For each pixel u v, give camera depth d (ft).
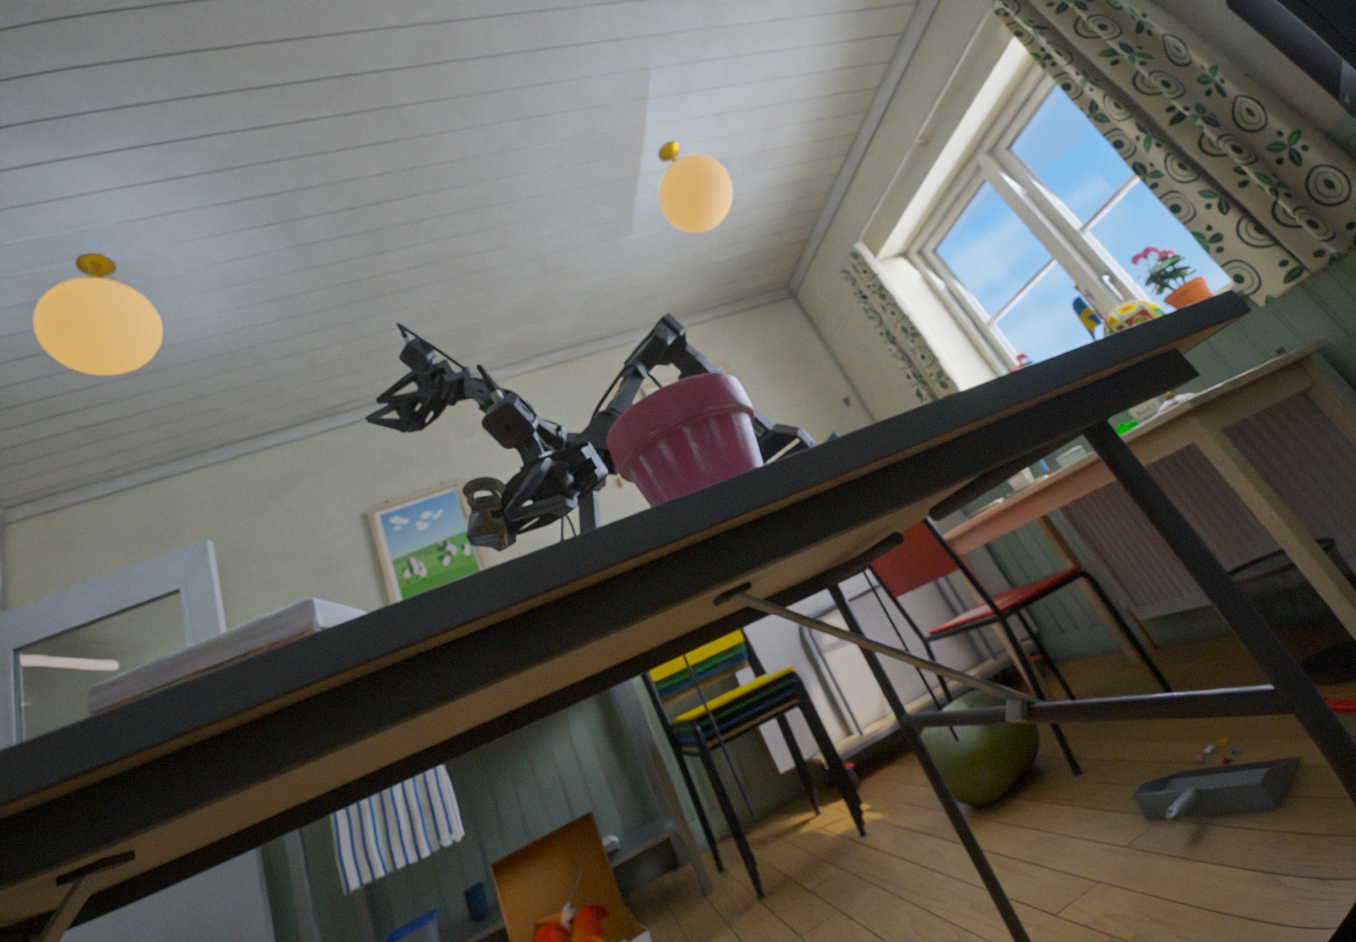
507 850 8.174
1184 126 5.682
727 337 12.463
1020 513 6.633
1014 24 6.898
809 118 8.977
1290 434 5.645
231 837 2.683
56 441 8.375
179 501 9.629
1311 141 4.926
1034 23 6.571
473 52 6.202
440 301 9.148
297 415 10.056
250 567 9.335
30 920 2.454
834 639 9.165
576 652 2.061
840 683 8.890
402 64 6.020
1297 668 1.426
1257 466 5.978
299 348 8.774
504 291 9.545
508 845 8.200
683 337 3.200
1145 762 4.932
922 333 9.615
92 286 5.868
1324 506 5.573
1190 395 4.896
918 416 1.365
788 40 7.635
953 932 3.913
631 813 8.552
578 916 6.362
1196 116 5.434
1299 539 4.305
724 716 6.561
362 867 6.391
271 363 8.799
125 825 0.942
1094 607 7.846
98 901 2.524
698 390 1.703
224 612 9.011
